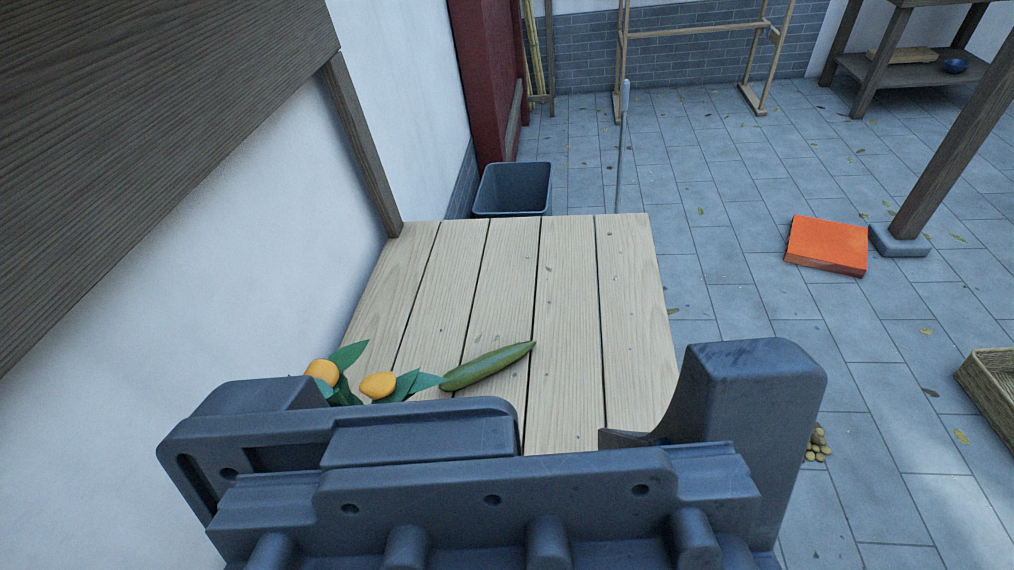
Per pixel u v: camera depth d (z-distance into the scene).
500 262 0.893
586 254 0.879
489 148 1.916
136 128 0.399
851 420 1.395
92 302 0.398
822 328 1.647
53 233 0.333
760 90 3.045
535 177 1.898
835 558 1.149
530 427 0.638
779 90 3.013
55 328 0.368
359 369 0.748
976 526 1.154
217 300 0.542
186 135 0.452
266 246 0.630
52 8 0.330
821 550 1.165
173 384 0.480
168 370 0.474
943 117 2.546
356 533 0.063
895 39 2.309
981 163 2.210
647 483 0.057
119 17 0.382
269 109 0.577
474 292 0.849
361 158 0.847
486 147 1.914
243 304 0.585
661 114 2.965
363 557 0.065
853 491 1.253
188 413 0.498
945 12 2.727
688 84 3.225
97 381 0.401
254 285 0.605
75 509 0.381
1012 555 1.100
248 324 0.594
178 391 0.486
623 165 2.586
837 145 2.470
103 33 0.368
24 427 0.345
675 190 2.355
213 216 0.536
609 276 0.829
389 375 0.399
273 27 0.584
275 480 0.070
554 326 0.762
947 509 1.191
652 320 0.745
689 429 0.084
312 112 0.742
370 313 0.838
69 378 0.378
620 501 0.059
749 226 2.088
